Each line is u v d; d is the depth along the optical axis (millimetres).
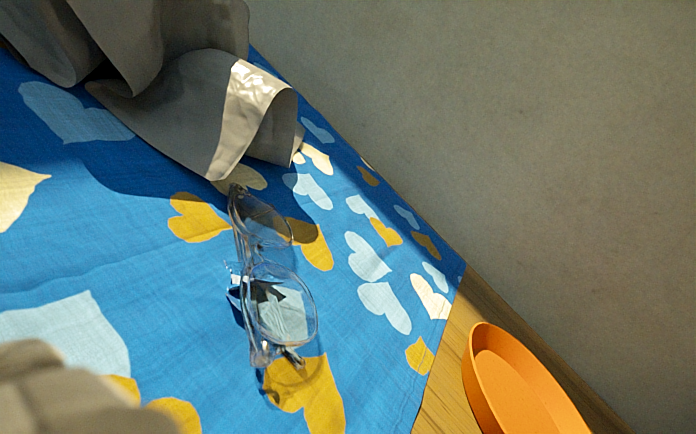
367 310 267
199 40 273
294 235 274
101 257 160
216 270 195
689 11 366
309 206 320
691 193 398
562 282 475
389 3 487
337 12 520
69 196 172
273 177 316
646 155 408
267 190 294
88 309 142
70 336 131
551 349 485
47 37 228
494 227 496
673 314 431
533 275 489
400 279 338
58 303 136
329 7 523
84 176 186
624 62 397
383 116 526
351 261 302
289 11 551
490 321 413
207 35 270
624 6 386
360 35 513
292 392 177
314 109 546
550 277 480
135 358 141
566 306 480
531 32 427
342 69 536
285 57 571
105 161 203
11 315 123
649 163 408
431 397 246
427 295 351
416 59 488
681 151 394
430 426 225
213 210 233
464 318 372
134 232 182
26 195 159
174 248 189
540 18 420
